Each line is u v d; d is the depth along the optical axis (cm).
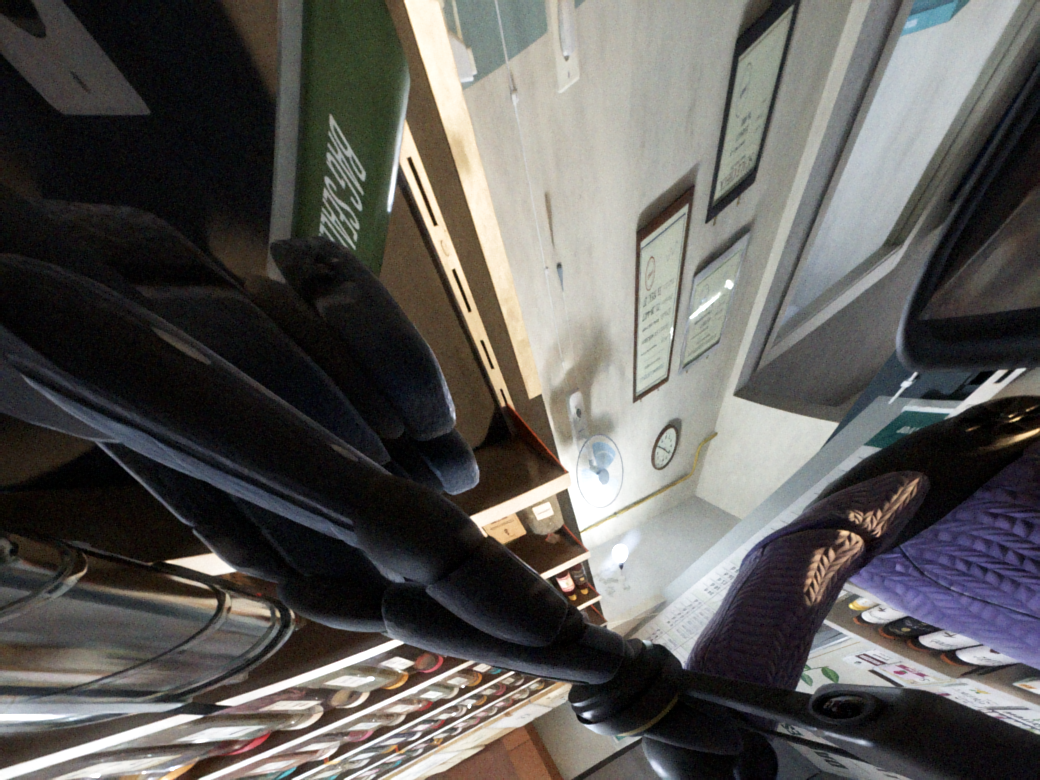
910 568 19.0
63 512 50.7
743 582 16.7
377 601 5.7
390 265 50.5
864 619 103.0
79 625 29.5
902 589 19.6
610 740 240.4
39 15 40.2
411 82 46.6
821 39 143.3
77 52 40.9
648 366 166.6
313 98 34.2
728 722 9.1
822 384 255.7
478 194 51.1
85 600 29.8
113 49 41.5
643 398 176.7
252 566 5.0
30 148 42.4
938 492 17.3
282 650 74.1
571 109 118.3
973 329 24.4
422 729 133.1
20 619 28.2
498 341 58.6
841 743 5.6
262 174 45.3
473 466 8.1
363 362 5.6
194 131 43.6
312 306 5.4
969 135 194.5
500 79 110.7
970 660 91.3
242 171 45.0
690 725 9.4
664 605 213.8
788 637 13.1
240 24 42.6
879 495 16.5
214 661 34.2
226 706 36.0
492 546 5.3
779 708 6.5
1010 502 16.3
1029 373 66.1
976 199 23.1
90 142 42.7
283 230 36.6
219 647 34.2
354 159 35.6
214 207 45.3
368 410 5.9
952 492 17.3
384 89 35.1
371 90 34.9
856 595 115.3
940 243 24.1
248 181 45.3
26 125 42.0
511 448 64.0
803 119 151.0
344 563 5.3
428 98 47.4
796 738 7.9
